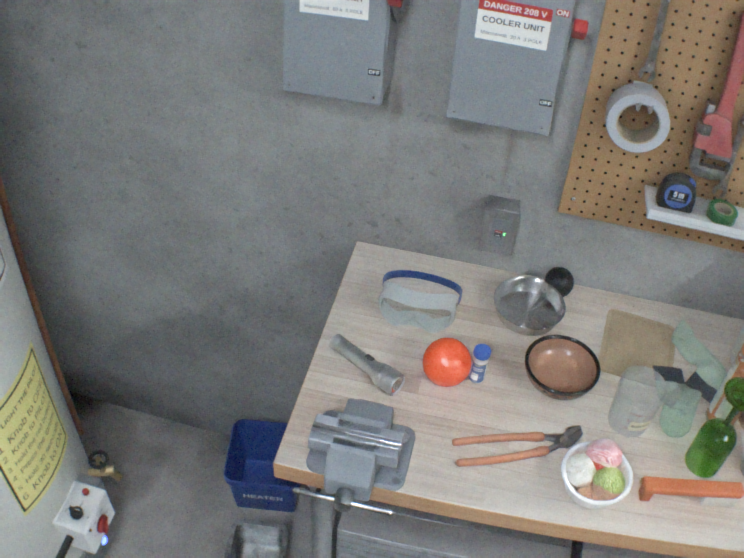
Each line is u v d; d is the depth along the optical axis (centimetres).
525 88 126.9
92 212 187.1
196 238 184.5
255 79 151.0
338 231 172.6
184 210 179.3
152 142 167.7
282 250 180.4
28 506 156.2
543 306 158.5
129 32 149.5
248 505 218.6
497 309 152.9
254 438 226.2
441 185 157.9
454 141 150.1
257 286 190.5
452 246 167.8
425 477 129.0
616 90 130.6
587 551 155.2
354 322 154.3
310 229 174.1
